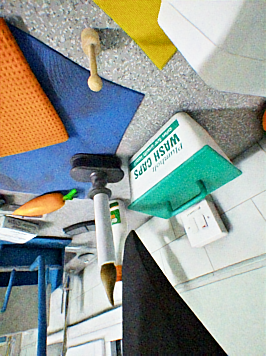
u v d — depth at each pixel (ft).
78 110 0.953
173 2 0.588
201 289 1.485
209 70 0.435
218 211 1.501
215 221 1.384
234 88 0.458
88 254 2.560
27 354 4.181
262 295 1.181
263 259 1.223
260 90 0.477
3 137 0.951
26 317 1.719
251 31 0.369
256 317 1.179
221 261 1.392
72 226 1.865
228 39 0.387
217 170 0.950
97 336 3.011
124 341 0.256
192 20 0.493
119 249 1.450
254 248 1.250
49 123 0.927
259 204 1.290
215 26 0.413
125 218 1.589
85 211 1.729
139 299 0.247
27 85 0.781
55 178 1.308
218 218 1.438
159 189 0.990
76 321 2.847
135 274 0.274
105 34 0.742
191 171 0.915
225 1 0.385
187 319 0.201
